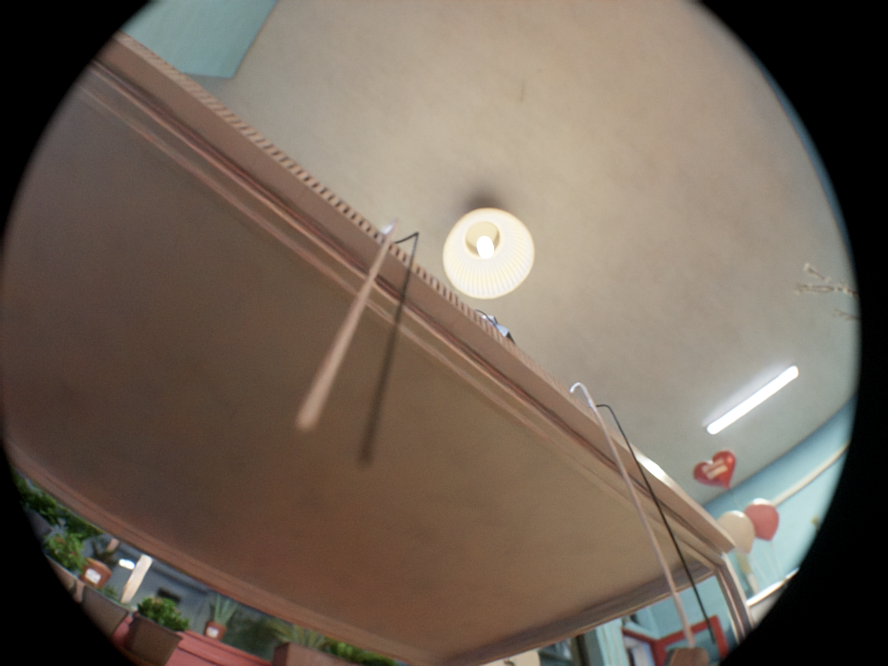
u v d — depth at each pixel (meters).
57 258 0.536
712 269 3.320
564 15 2.409
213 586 1.011
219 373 0.639
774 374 3.888
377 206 3.212
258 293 0.555
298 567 0.979
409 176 3.073
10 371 0.679
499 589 0.986
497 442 0.689
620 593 0.990
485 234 2.785
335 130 2.911
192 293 0.560
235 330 0.591
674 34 2.384
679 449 4.541
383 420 0.675
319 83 2.734
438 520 0.824
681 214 3.087
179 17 1.714
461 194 3.127
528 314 3.673
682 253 3.265
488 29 2.497
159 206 0.491
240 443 0.729
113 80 0.379
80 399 0.700
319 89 2.757
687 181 2.942
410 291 0.524
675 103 2.645
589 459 0.642
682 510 0.756
